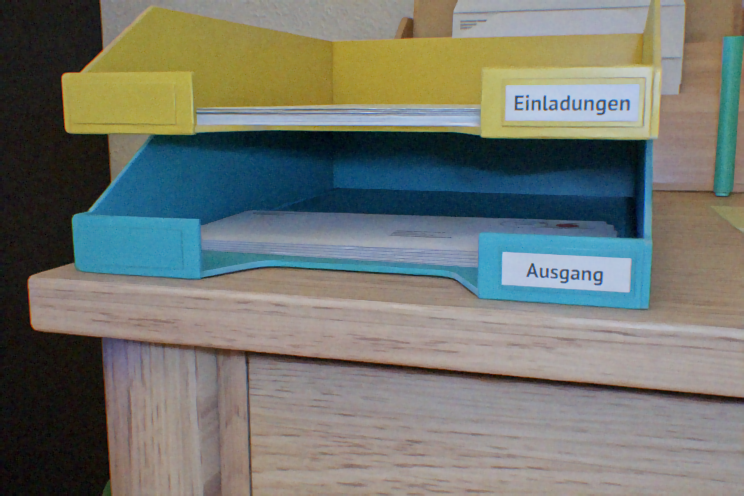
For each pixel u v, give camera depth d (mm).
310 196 630
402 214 539
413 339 320
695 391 292
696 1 820
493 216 528
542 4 828
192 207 476
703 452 332
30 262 968
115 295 357
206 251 409
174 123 351
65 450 1046
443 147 669
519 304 317
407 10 958
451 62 656
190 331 349
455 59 654
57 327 369
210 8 1030
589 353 300
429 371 361
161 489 397
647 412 335
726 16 812
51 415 1017
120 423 397
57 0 991
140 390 391
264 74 560
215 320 344
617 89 296
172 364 383
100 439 1117
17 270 947
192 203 475
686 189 701
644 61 503
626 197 616
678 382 293
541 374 307
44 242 989
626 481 343
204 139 485
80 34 1035
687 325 290
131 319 357
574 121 302
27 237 961
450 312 314
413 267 368
